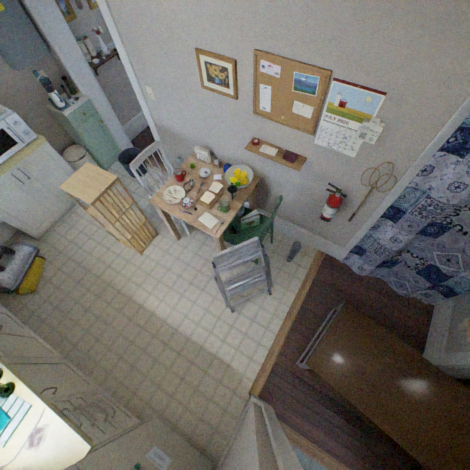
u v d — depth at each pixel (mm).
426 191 1457
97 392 1912
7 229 2808
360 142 1489
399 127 1309
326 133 1559
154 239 2818
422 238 1777
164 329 2360
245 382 2141
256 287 2530
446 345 2025
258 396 2091
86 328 2381
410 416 1647
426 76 1086
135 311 2446
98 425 1528
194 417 2034
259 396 2092
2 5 1961
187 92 1902
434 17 937
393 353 1825
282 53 1321
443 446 1572
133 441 1488
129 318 2416
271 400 2076
